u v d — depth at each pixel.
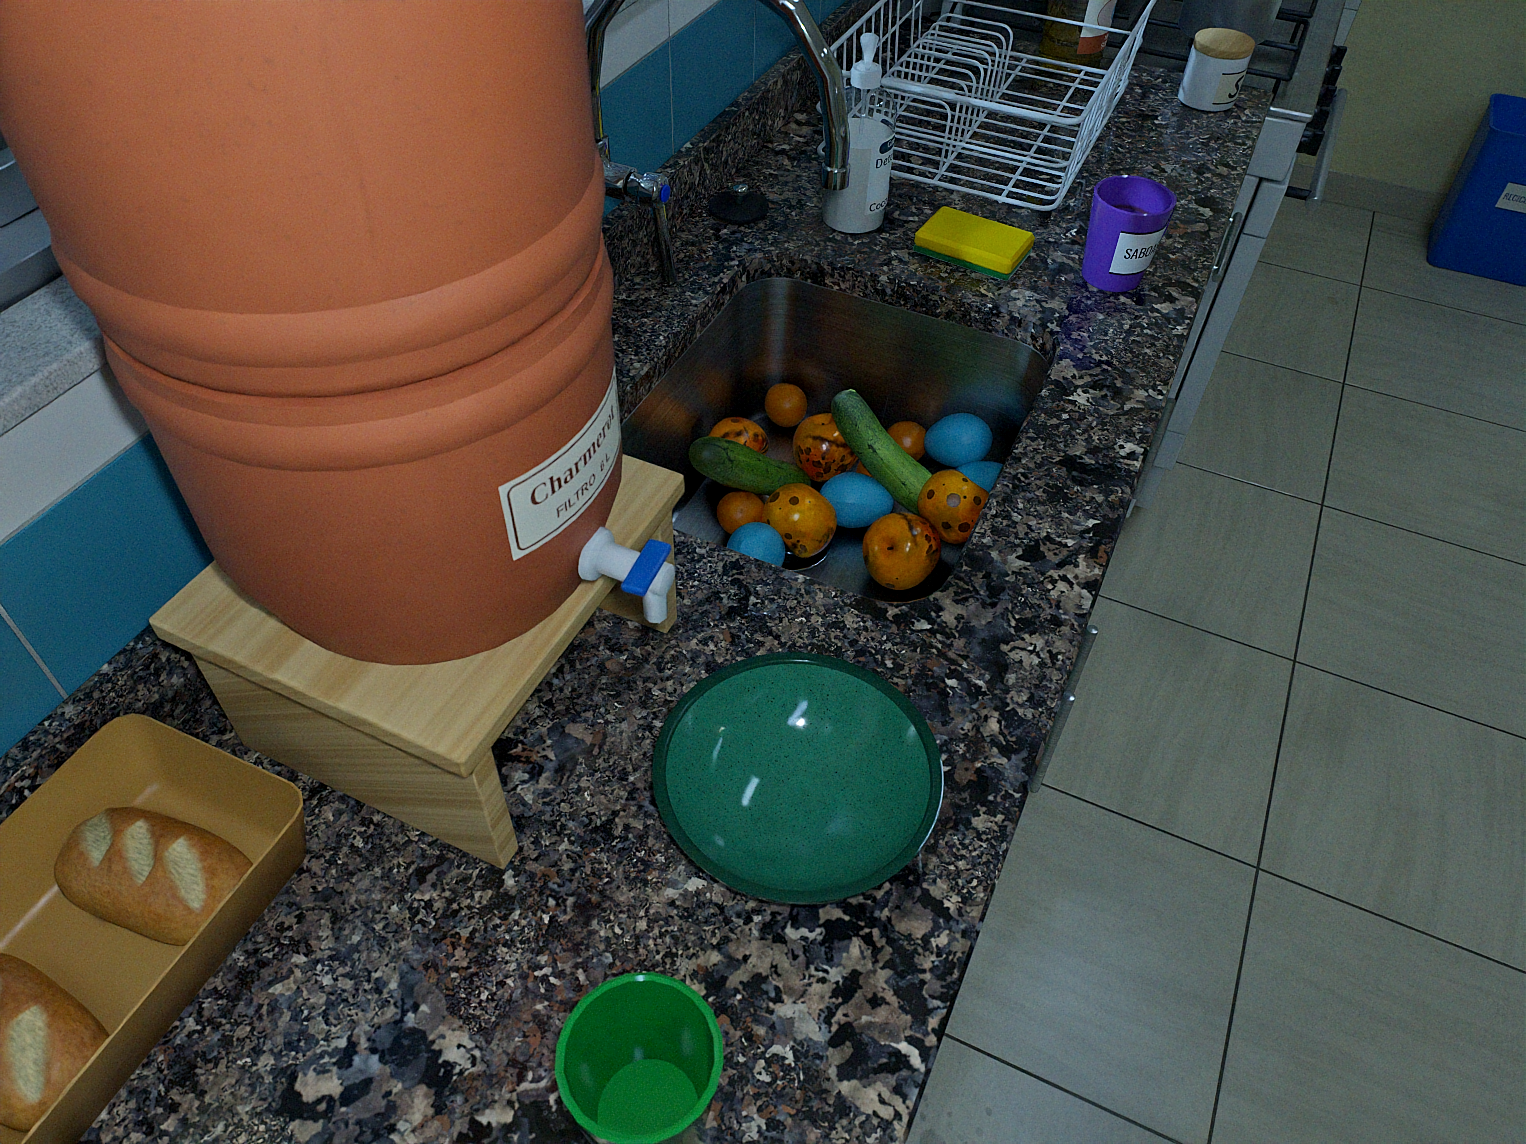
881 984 0.638
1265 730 1.858
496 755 0.738
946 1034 1.507
